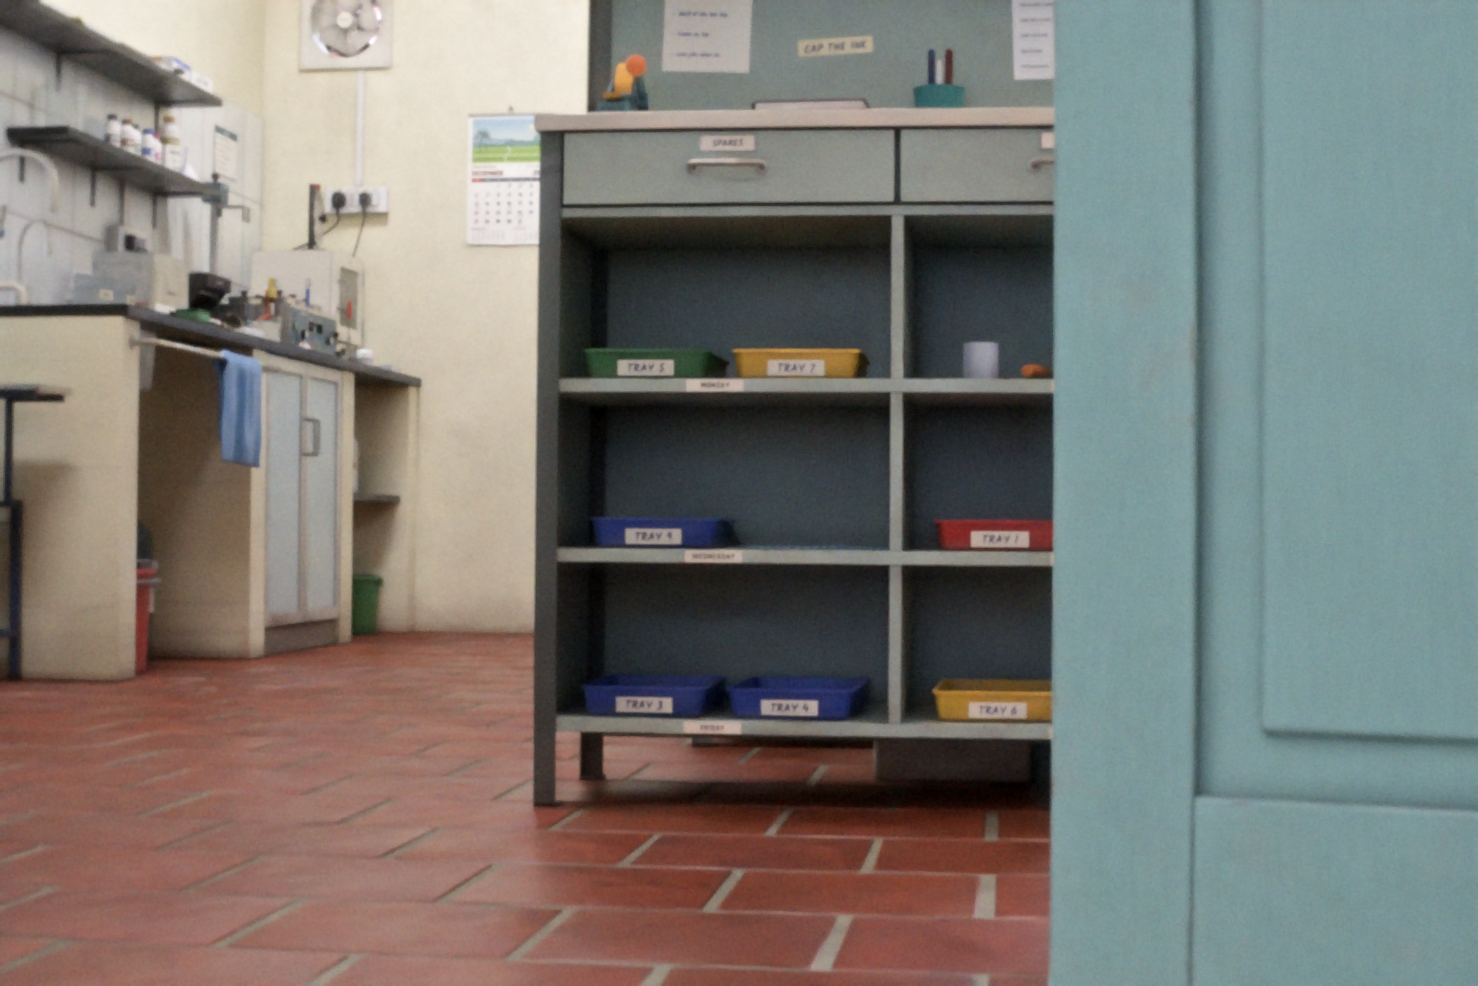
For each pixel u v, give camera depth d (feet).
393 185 25.091
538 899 7.124
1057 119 4.118
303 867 7.698
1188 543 3.974
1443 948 3.731
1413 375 3.796
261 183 25.191
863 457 10.547
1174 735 3.977
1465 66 3.763
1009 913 6.928
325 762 11.124
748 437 10.607
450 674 17.824
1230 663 3.964
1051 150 9.342
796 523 10.572
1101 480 4.058
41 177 19.312
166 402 19.524
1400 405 3.806
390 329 25.050
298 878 7.454
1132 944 4.004
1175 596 3.983
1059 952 4.072
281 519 20.321
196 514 19.468
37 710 13.834
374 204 24.947
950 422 10.509
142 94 21.553
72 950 6.092
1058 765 4.084
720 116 9.465
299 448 20.837
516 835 8.599
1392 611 3.804
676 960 6.144
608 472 10.672
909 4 10.581
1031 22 10.516
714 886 7.424
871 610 10.525
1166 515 3.996
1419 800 3.790
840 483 10.556
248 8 24.715
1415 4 3.807
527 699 15.375
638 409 10.665
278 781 10.263
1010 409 10.482
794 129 9.501
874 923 6.747
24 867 7.538
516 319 24.902
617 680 10.379
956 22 10.555
